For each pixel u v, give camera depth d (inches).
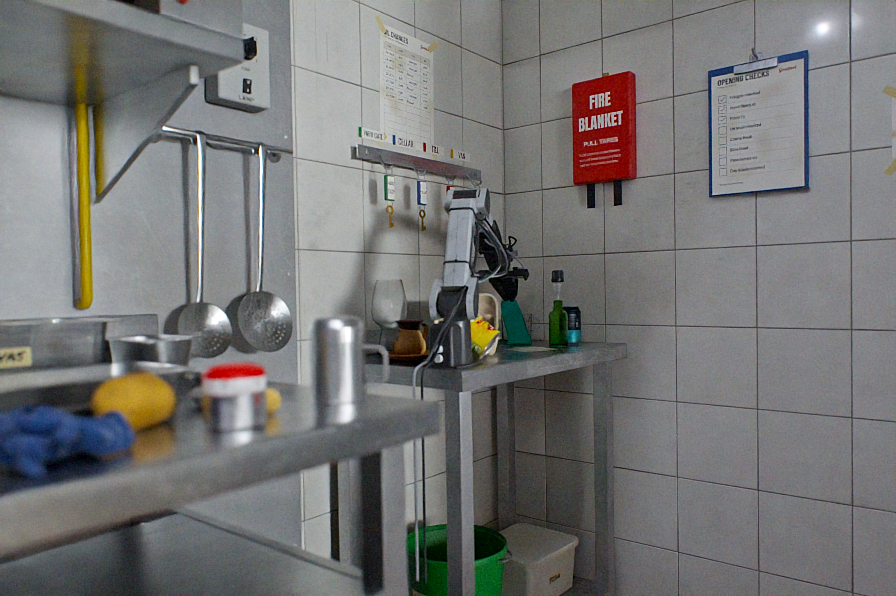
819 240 62.24
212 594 30.41
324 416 28.61
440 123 74.25
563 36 78.26
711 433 68.87
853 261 60.57
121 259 47.06
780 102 63.39
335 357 31.91
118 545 36.57
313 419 27.97
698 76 68.71
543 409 81.32
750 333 66.25
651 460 72.96
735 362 67.21
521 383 83.19
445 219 74.93
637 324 73.55
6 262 41.58
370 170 66.05
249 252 55.17
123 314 47.17
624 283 74.36
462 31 77.32
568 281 78.72
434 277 73.46
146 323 47.73
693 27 68.90
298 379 59.09
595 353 66.85
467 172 76.36
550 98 79.56
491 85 81.81
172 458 21.74
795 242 63.50
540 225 80.89
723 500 68.30
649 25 71.90
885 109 58.74
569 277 78.62
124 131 41.37
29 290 42.57
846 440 61.30
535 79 80.77
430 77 72.85
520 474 83.66
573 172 76.22
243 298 52.63
